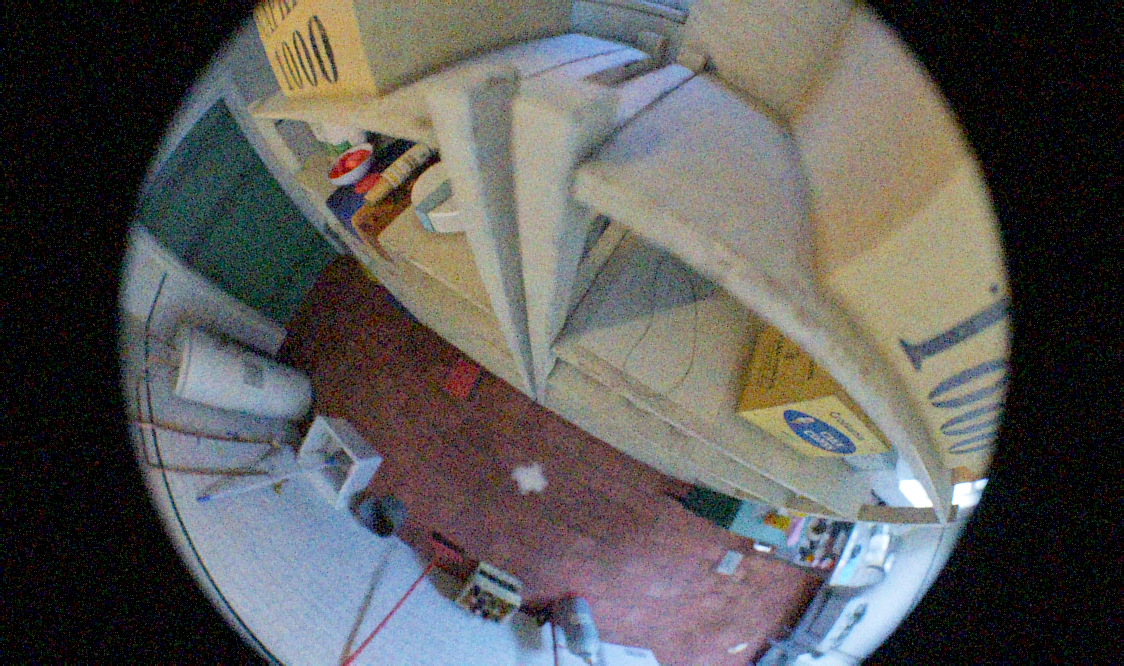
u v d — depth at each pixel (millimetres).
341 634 335
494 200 190
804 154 154
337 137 442
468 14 136
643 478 1721
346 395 1707
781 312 112
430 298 768
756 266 109
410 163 488
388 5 74
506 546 1479
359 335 1880
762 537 862
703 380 420
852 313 100
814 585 1222
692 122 154
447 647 638
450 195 443
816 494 350
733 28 161
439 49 153
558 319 353
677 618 1265
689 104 169
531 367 852
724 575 1417
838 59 73
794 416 295
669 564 1477
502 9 153
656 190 118
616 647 1103
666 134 141
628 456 1771
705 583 1397
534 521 1566
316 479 1184
